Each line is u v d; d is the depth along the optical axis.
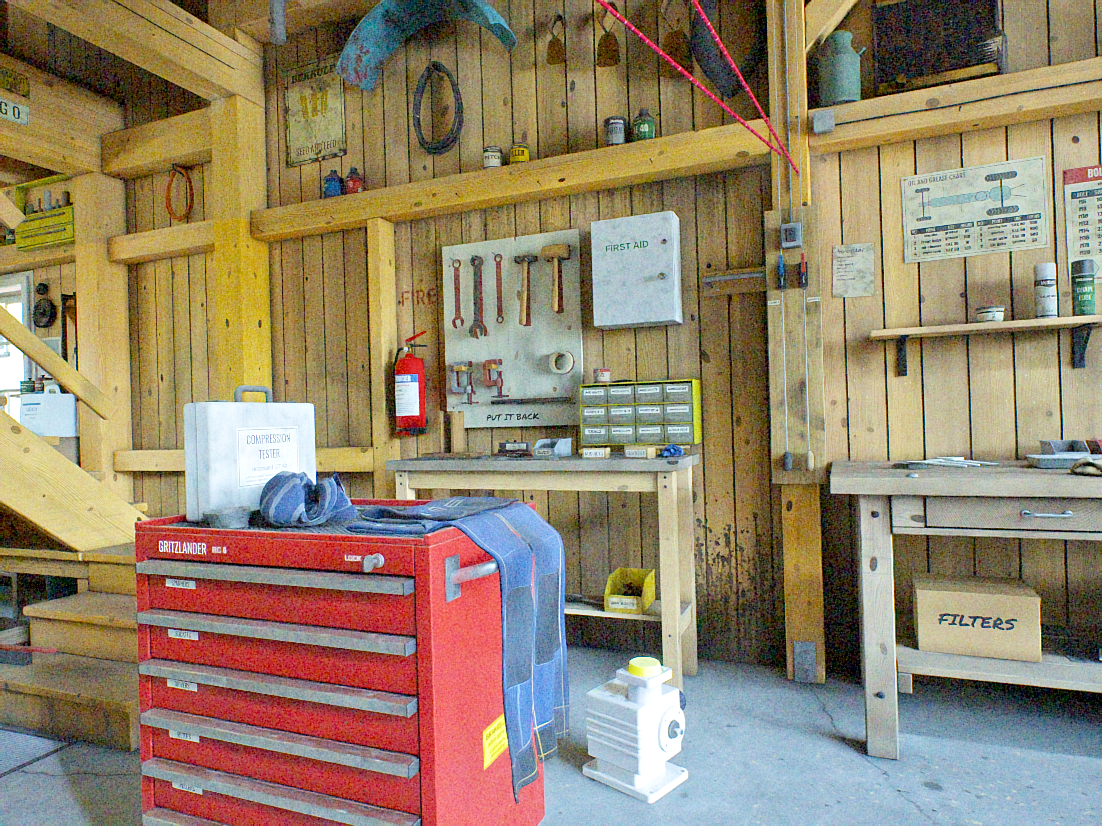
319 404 3.811
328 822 1.304
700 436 2.981
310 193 3.825
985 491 1.972
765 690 2.667
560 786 2.018
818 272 2.685
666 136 2.935
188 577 1.438
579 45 3.224
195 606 1.431
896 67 2.633
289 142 3.872
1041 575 2.553
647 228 2.951
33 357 2.969
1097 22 2.480
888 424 2.743
